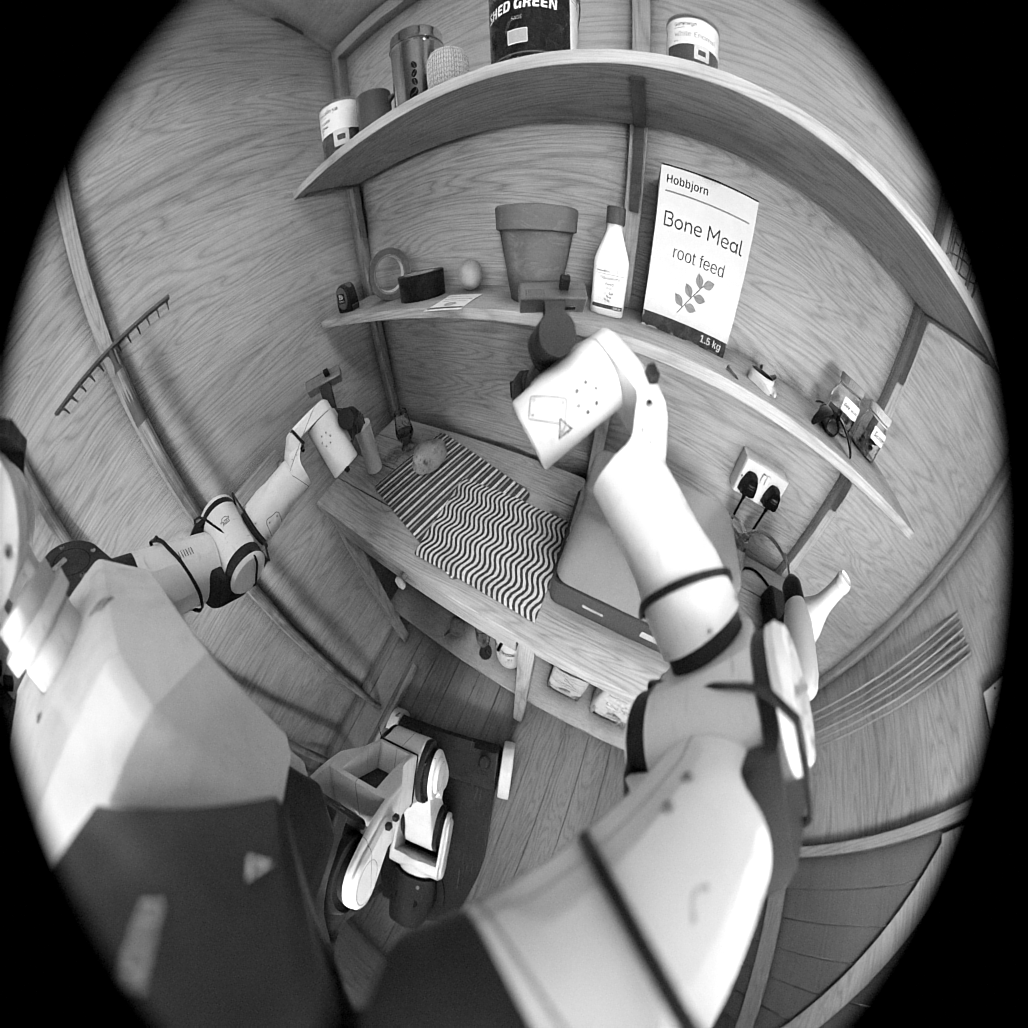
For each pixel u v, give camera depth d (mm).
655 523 168
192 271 238
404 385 950
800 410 257
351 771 408
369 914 653
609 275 341
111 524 185
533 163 373
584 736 1103
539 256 354
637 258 406
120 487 200
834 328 206
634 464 180
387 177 481
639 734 156
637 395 187
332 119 247
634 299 459
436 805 692
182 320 260
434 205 506
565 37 125
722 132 139
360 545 788
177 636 76
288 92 197
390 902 529
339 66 236
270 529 374
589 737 1098
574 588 497
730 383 271
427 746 582
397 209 538
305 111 266
